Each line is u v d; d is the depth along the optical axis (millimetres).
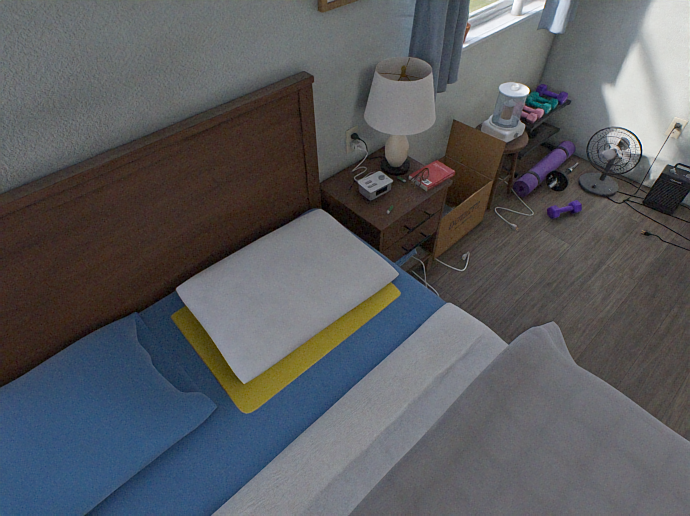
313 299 1336
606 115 2704
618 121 2671
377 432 1173
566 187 2662
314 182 1763
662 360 1929
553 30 2330
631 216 2559
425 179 1829
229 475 1124
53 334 1320
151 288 1487
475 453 1078
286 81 1422
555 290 2200
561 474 1055
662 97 2439
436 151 2450
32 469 997
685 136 2454
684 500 1005
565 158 2840
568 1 2211
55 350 1356
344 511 1060
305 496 1062
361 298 1400
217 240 1578
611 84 2594
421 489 1008
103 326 1434
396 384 1225
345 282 1383
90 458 1028
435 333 1340
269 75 1407
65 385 1131
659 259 2329
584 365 1918
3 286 1138
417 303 1476
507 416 1141
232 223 1584
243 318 1293
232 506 1029
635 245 2401
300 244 1468
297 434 1191
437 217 1990
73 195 1128
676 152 2527
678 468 1045
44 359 1347
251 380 1299
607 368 1906
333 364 1332
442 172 1868
